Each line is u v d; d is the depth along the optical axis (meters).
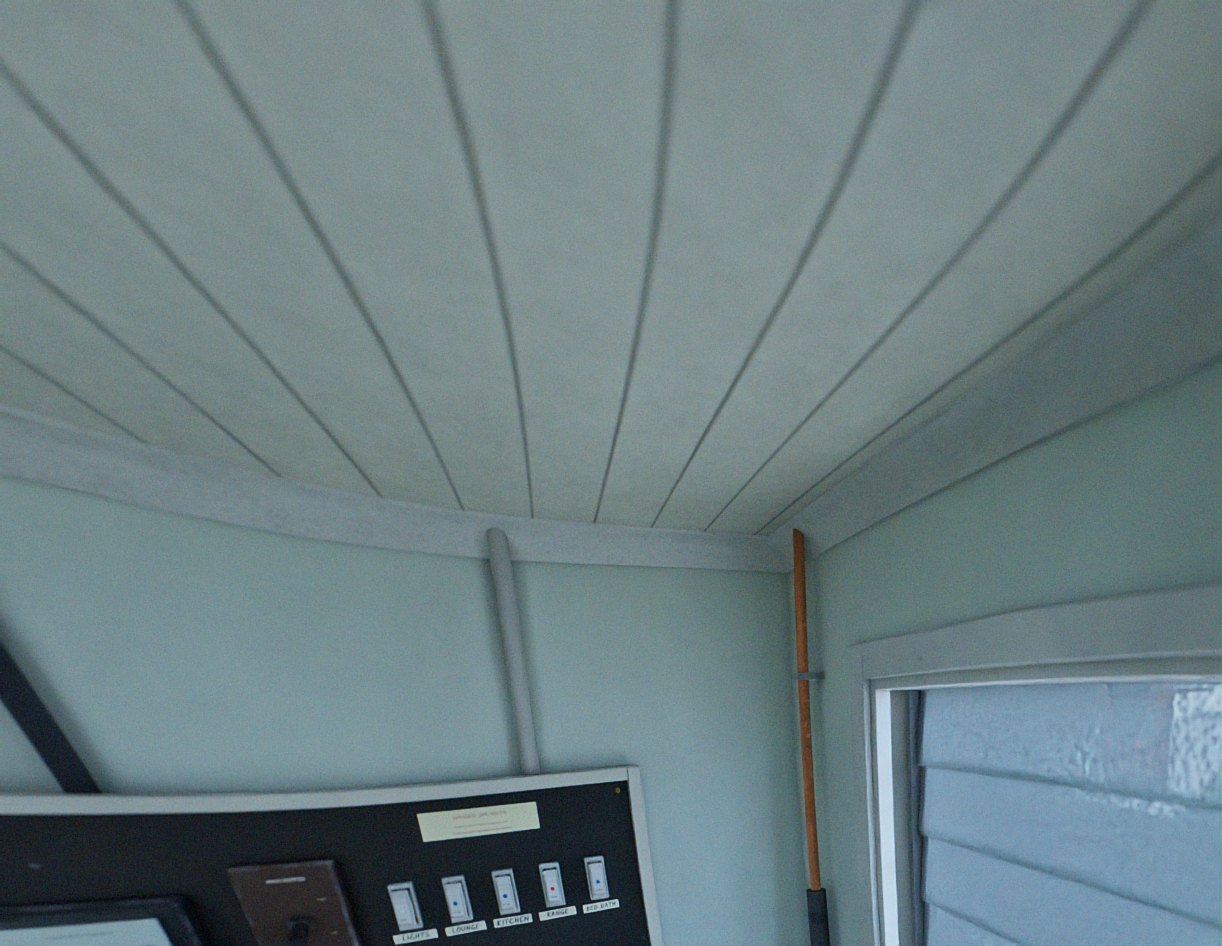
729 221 0.425
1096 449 0.620
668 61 0.337
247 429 0.741
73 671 0.852
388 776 1.046
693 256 0.456
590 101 0.358
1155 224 0.427
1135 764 0.761
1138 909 0.809
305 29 0.349
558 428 0.715
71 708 0.858
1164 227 0.430
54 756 0.843
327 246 0.471
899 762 1.166
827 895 1.462
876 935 1.253
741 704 1.380
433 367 0.596
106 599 0.851
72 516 0.827
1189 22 0.319
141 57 0.376
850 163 0.383
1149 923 0.796
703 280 0.480
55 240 0.510
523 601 1.094
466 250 0.460
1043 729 0.886
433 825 1.067
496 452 0.771
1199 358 0.500
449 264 0.474
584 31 0.330
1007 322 0.540
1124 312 0.508
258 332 0.572
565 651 1.157
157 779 0.905
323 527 0.922
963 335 0.561
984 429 0.719
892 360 0.603
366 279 0.496
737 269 0.469
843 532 1.089
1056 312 0.525
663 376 0.614
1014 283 0.488
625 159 0.386
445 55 0.347
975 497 0.793
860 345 0.574
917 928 1.261
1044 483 0.690
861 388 0.659
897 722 1.143
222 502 0.869
